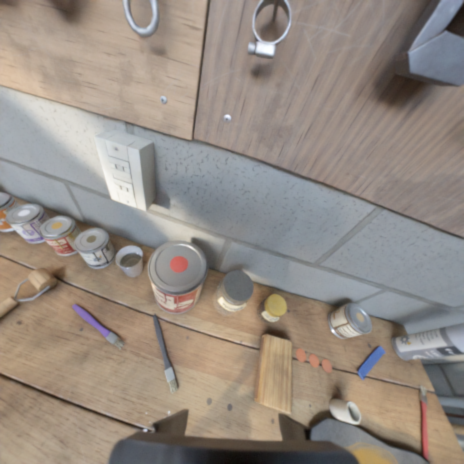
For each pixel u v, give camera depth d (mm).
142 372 266
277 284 438
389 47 121
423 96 135
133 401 239
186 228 361
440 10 85
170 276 276
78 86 192
